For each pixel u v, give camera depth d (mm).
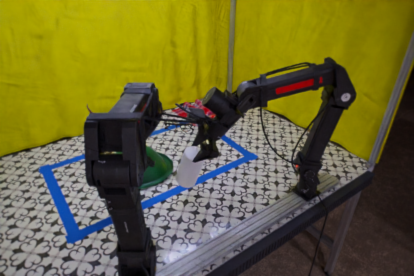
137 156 497
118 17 1276
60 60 1211
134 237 601
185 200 1018
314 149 898
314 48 1270
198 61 1620
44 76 1219
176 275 756
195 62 1598
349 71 1178
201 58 1621
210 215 958
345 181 1101
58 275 779
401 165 2361
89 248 851
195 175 953
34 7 1089
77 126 1366
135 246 621
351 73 1177
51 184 1089
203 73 1669
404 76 986
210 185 1084
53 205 998
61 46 1198
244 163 1199
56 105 1292
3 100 1163
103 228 913
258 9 1472
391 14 992
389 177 2234
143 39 1393
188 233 896
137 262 654
